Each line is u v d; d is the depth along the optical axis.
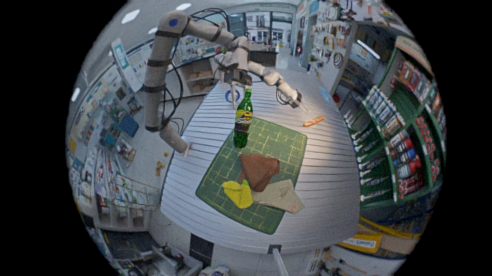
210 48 5.205
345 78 1.135
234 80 0.316
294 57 4.577
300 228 0.333
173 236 0.679
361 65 1.862
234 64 0.278
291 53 5.341
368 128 0.743
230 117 0.683
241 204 0.410
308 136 0.594
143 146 1.501
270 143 0.572
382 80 0.264
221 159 0.529
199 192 0.433
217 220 0.366
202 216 0.378
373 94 0.409
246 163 0.487
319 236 0.294
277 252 0.240
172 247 0.501
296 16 2.353
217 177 0.479
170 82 1.701
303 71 3.090
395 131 0.230
